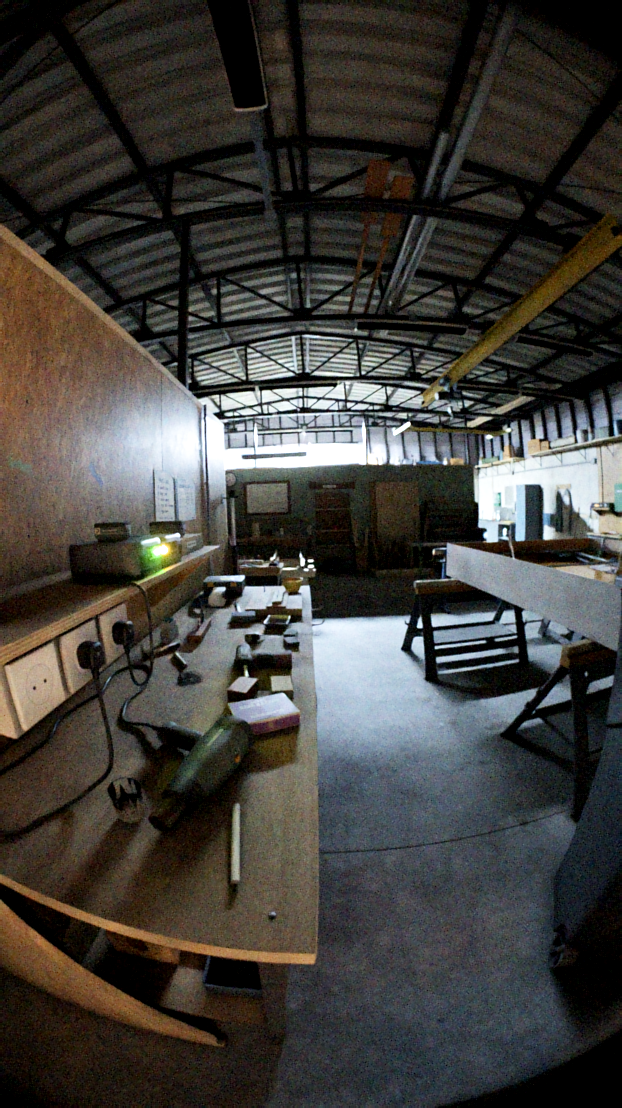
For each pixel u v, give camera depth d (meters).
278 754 0.574
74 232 2.198
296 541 6.605
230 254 3.159
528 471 6.786
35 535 0.702
